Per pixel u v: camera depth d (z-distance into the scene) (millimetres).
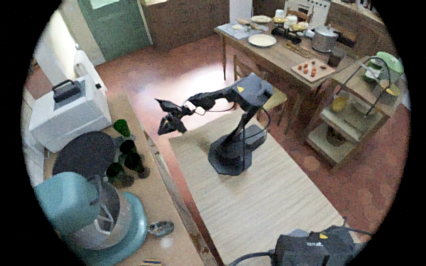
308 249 215
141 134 856
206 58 3011
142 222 562
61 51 1735
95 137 760
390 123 1848
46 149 826
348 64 1394
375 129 1005
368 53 2234
